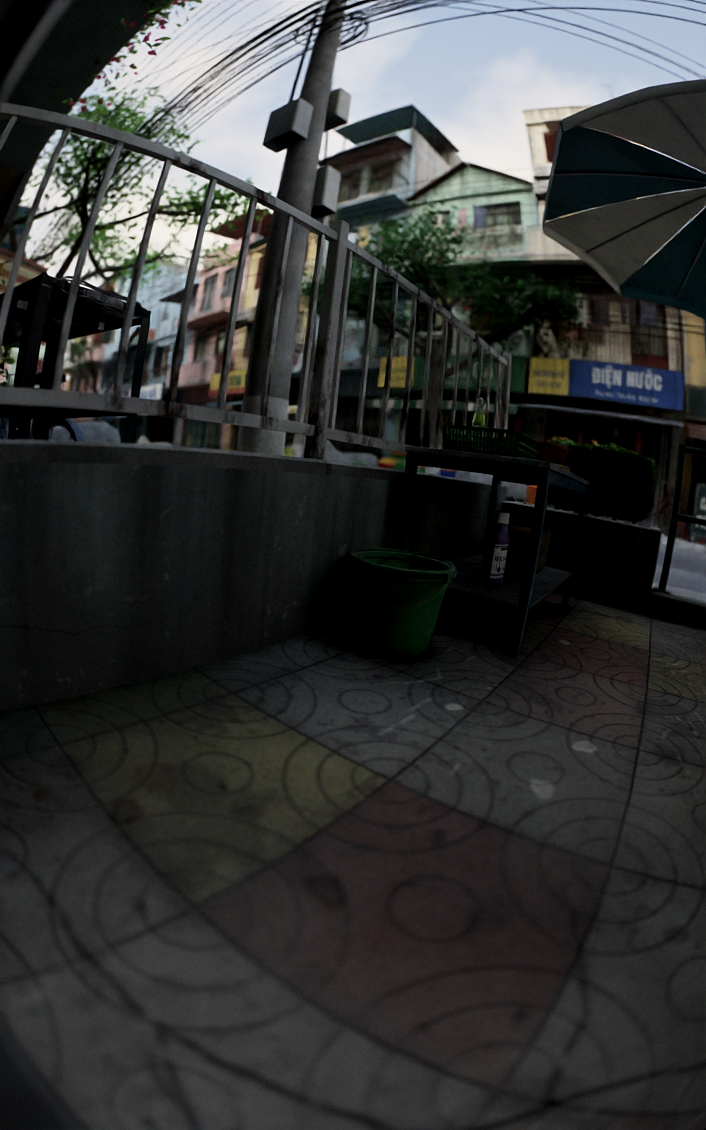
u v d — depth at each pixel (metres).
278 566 1.207
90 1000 0.225
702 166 0.947
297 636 1.319
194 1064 0.183
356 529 1.438
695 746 0.733
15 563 0.684
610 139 0.998
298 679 1.054
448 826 0.584
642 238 1.694
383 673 1.132
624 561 1.957
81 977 0.250
